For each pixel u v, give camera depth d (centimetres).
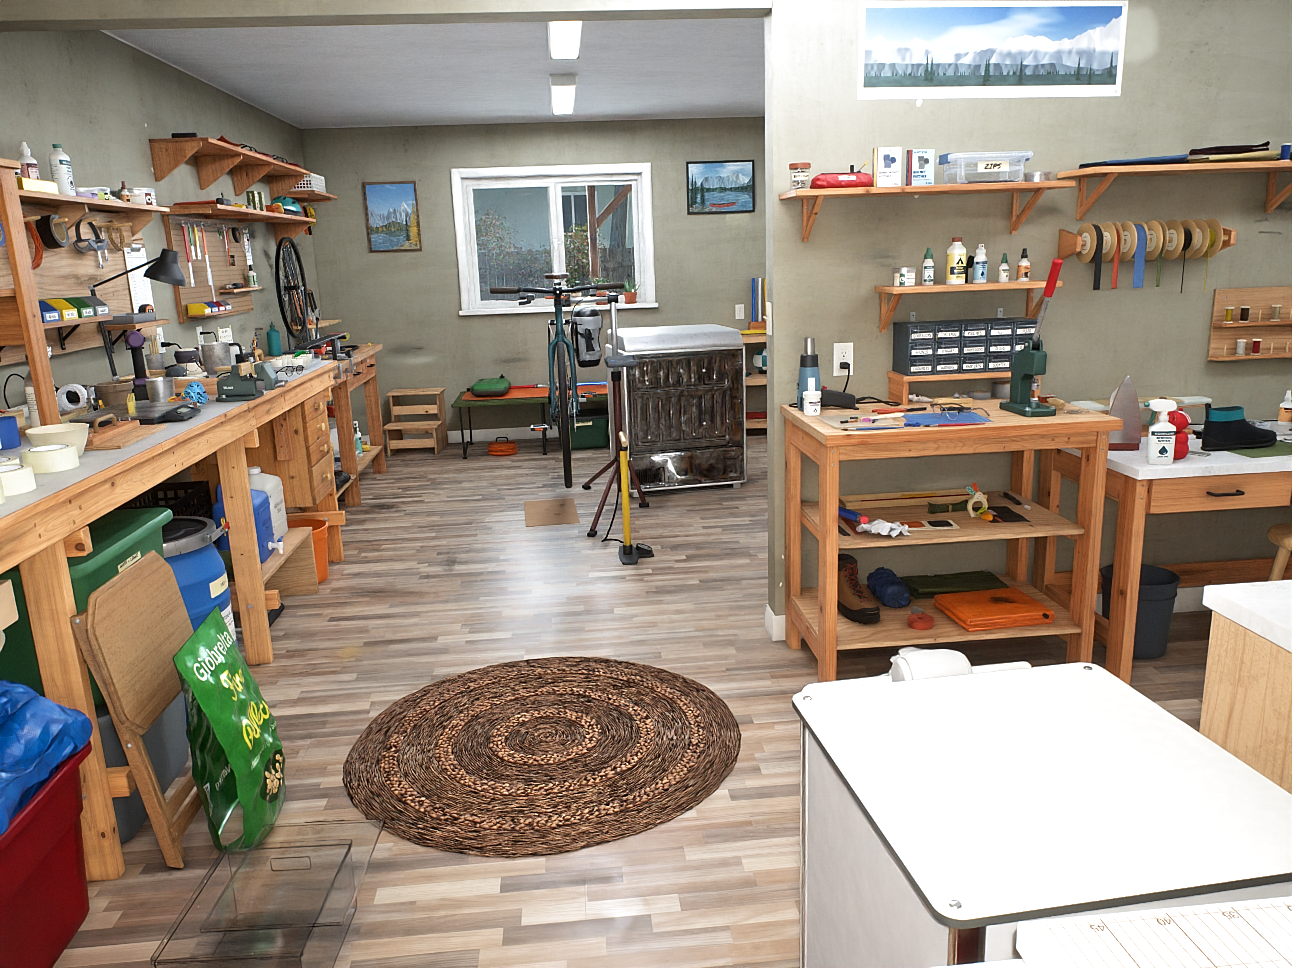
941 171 328.2
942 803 99.8
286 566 428.8
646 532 508.1
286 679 344.2
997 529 307.7
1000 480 356.5
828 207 327.6
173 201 469.2
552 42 435.0
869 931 106.9
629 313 766.8
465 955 204.5
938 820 96.9
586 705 315.0
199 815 260.6
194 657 235.5
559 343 449.2
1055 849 91.7
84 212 353.1
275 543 384.1
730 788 264.0
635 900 219.8
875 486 352.6
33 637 218.6
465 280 748.4
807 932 131.8
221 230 512.2
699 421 578.0
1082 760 107.0
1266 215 342.0
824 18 313.4
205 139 446.0
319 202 726.6
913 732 114.5
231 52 455.5
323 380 444.3
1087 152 331.2
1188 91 329.4
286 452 417.7
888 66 318.5
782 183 324.4
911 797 101.1
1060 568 367.1
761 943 204.7
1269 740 139.0
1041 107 326.2
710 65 532.0
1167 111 330.3
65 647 219.6
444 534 518.4
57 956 206.4
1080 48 322.7
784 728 295.8
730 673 335.5
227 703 240.4
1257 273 346.7
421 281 746.7
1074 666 130.5
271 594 356.0
